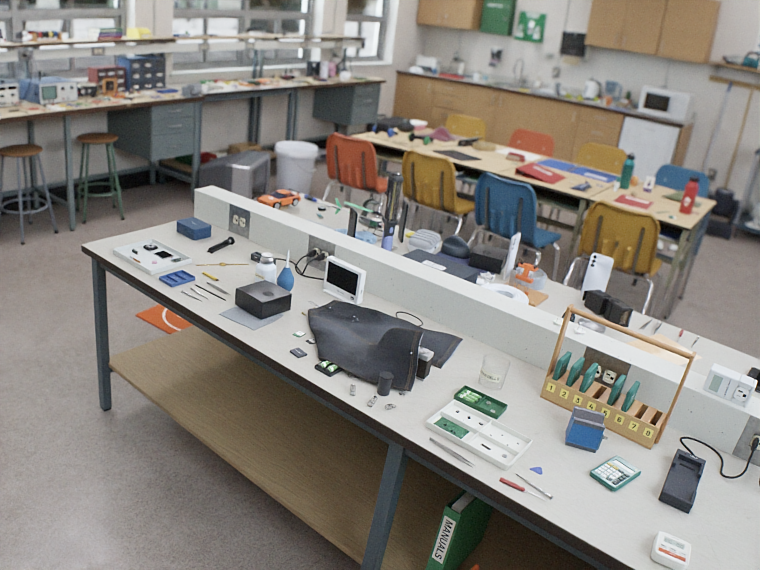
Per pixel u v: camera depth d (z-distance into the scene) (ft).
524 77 23.032
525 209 10.923
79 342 10.363
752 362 5.506
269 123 21.308
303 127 22.522
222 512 7.035
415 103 24.955
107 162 17.580
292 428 7.254
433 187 12.755
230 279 6.926
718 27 17.425
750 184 17.869
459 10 23.304
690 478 3.959
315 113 22.468
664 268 14.288
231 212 8.169
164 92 16.233
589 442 4.323
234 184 15.870
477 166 13.118
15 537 6.538
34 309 11.356
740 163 17.966
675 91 18.131
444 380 5.205
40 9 15.233
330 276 6.640
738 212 16.575
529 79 22.902
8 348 10.093
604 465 4.132
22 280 12.455
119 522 6.832
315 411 7.567
